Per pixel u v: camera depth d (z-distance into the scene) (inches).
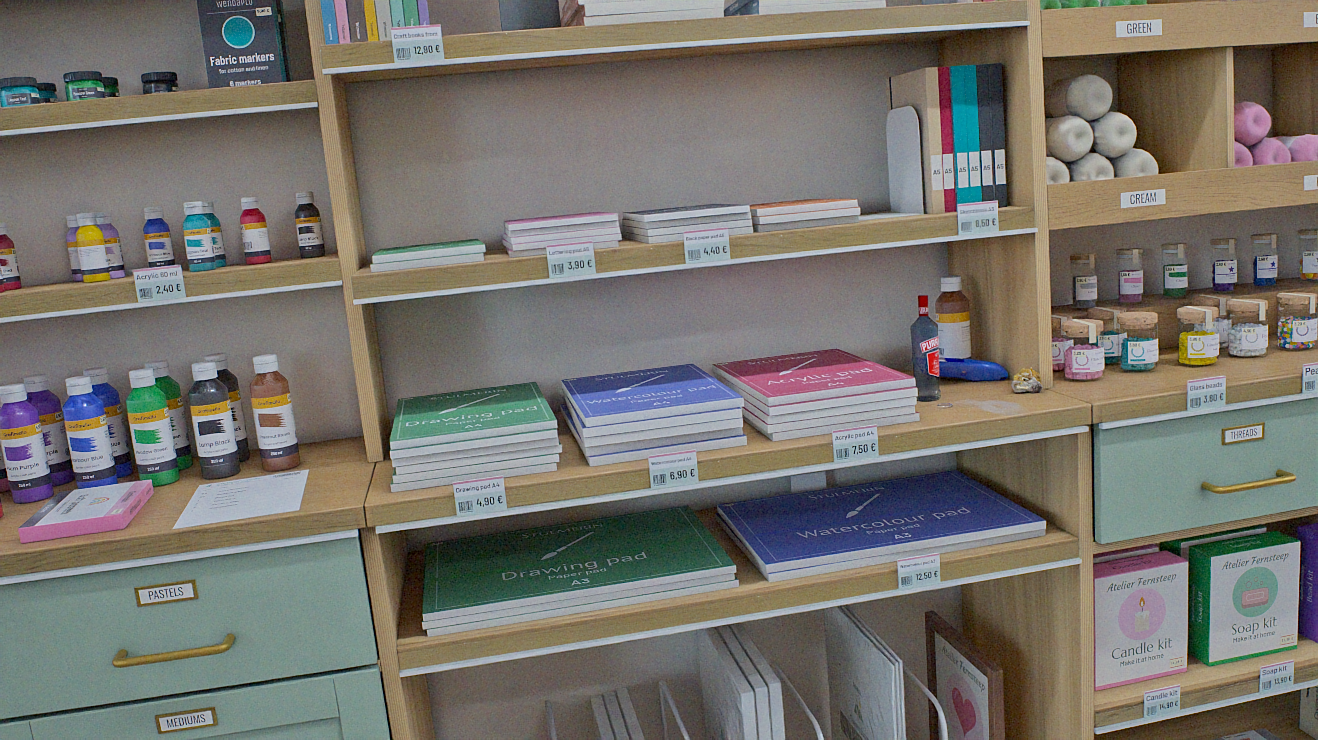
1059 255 74.02
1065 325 63.49
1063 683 63.75
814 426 56.69
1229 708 81.82
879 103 69.88
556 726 72.48
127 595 50.10
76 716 50.36
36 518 51.11
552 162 66.53
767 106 68.52
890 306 72.24
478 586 57.81
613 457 54.87
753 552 60.55
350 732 53.05
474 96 65.02
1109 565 64.90
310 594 51.75
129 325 63.31
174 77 59.52
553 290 67.80
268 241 60.70
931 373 61.84
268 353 65.10
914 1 69.25
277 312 64.83
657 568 58.11
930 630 72.87
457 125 65.10
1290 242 77.43
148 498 55.96
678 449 55.48
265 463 59.72
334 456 62.10
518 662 71.25
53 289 55.26
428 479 53.45
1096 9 59.56
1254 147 66.12
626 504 70.93
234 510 52.40
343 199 57.33
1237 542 66.40
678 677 73.60
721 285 69.80
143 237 62.69
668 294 69.24
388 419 66.43
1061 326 65.89
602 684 72.62
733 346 70.61
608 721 65.61
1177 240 75.60
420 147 64.90
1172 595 64.48
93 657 50.24
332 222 64.61
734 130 68.36
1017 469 66.41
